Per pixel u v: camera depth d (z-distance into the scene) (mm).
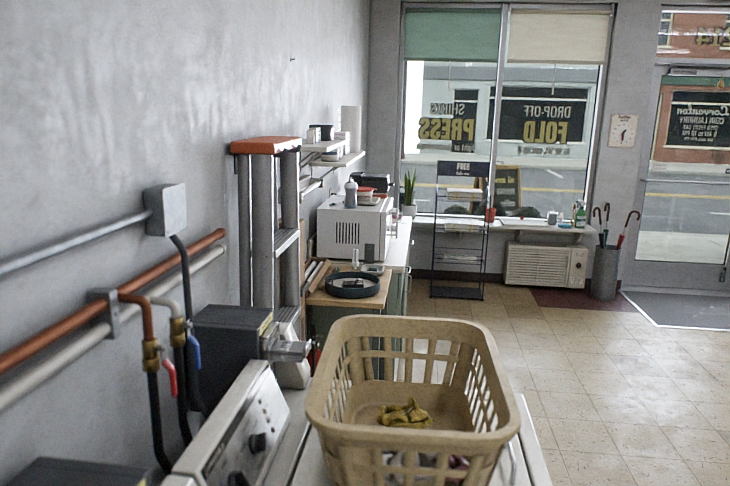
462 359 1377
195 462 921
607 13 4711
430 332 1397
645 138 5042
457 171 4924
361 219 2722
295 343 1385
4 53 729
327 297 2255
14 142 757
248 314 1383
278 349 1349
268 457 1146
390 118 5136
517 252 5126
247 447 1077
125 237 1060
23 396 800
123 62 1019
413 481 967
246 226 1627
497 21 4868
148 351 984
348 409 1322
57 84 839
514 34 4878
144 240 1134
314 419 939
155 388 1012
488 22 4879
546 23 4824
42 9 796
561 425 2966
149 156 1136
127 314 1004
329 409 1110
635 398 3263
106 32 959
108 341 1018
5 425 766
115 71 994
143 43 1086
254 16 1756
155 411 1025
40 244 821
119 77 1009
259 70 1839
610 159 4992
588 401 3219
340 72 3500
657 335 4204
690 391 3357
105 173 981
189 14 1285
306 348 1341
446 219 4953
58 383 879
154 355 992
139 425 1150
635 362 3738
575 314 4607
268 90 1954
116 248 1030
